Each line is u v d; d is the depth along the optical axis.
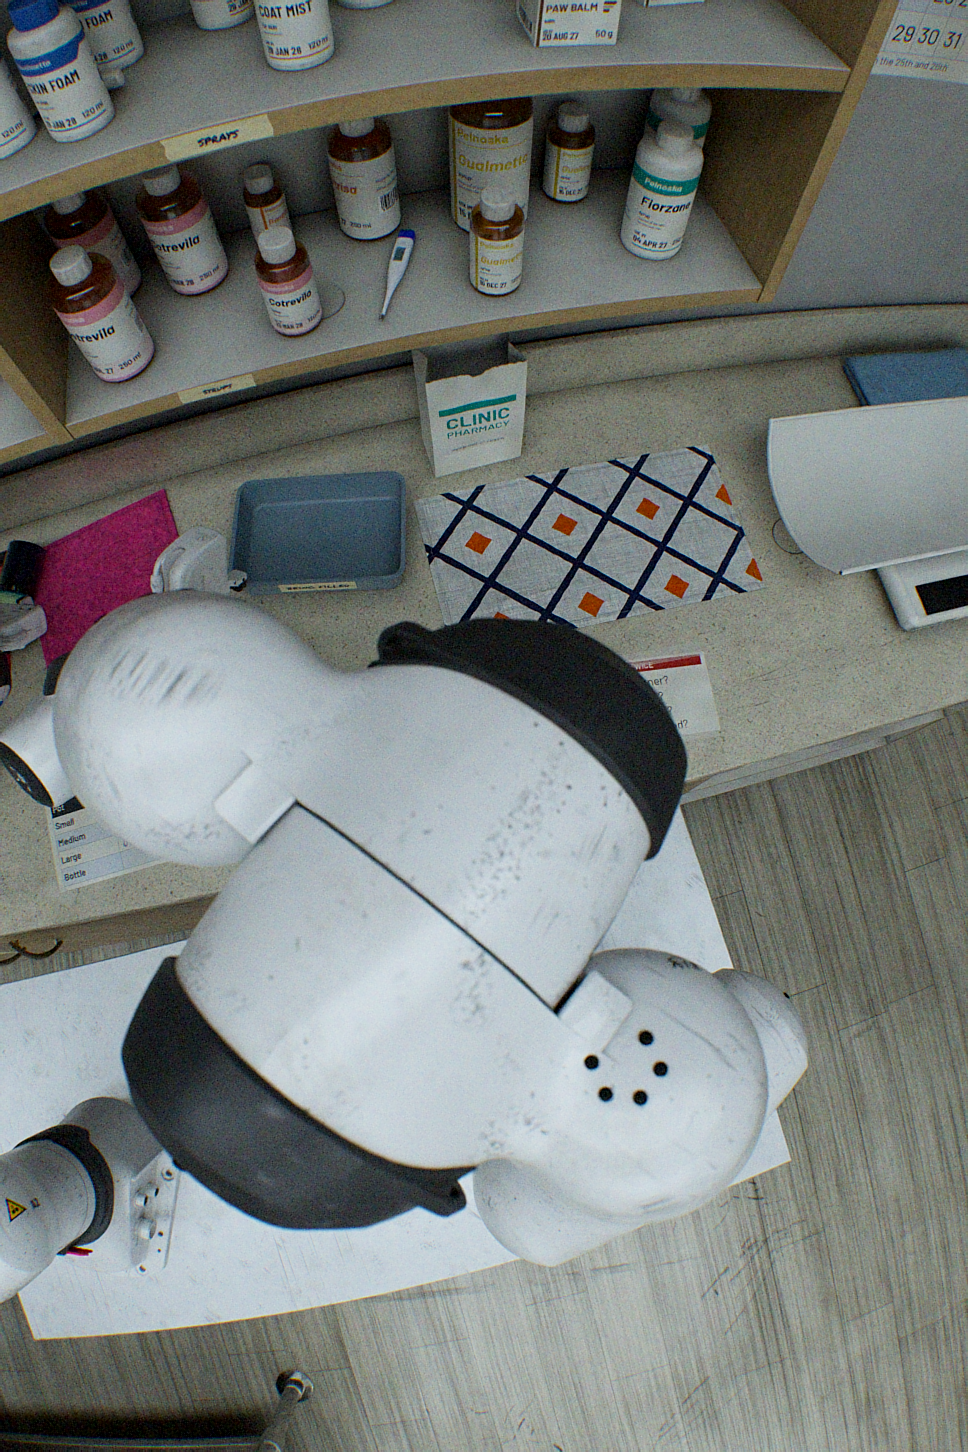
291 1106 0.170
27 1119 0.746
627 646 0.923
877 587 0.943
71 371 0.616
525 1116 0.207
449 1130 0.189
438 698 0.221
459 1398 1.391
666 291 0.627
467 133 0.536
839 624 0.929
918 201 0.769
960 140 0.668
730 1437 1.332
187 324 0.626
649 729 0.221
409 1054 0.179
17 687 0.923
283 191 0.631
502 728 0.211
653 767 0.220
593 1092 0.206
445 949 0.184
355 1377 1.408
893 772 1.791
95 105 0.365
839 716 0.895
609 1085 0.205
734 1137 0.200
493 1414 1.376
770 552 0.958
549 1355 1.421
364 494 0.976
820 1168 1.528
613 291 0.627
